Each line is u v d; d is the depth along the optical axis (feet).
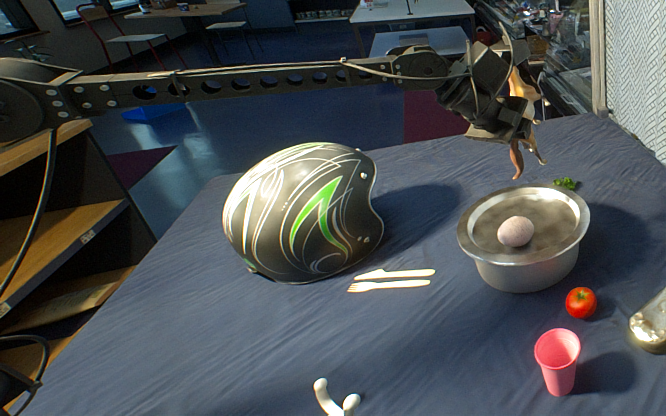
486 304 2.822
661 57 4.070
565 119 5.553
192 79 1.757
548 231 2.943
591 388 2.293
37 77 1.606
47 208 6.240
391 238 3.472
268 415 2.261
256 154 11.271
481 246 2.827
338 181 2.952
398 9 17.409
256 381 2.430
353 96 15.122
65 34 16.614
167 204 9.314
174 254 3.423
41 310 5.824
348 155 3.125
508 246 2.818
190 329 2.773
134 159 11.201
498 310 2.774
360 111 13.806
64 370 2.587
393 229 3.576
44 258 5.366
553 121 5.505
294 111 13.961
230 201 2.821
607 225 3.525
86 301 5.935
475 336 2.606
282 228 2.760
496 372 2.393
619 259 3.159
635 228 3.479
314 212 2.831
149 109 13.641
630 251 3.233
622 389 2.283
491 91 2.485
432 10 17.020
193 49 21.942
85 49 17.295
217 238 3.574
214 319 2.830
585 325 2.647
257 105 14.546
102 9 17.156
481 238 2.901
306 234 2.826
